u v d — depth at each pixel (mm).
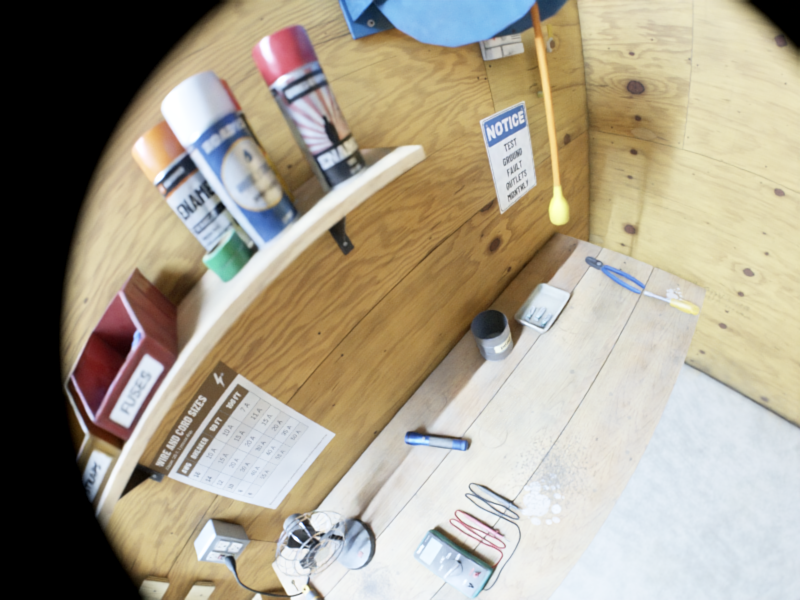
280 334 463
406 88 423
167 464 321
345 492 715
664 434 1400
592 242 1457
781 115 447
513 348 864
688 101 648
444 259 726
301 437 583
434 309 778
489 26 229
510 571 536
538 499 618
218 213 247
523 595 498
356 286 559
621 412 685
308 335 514
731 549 946
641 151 912
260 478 516
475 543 588
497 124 636
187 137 146
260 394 466
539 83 665
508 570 538
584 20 618
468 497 654
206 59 167
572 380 767
